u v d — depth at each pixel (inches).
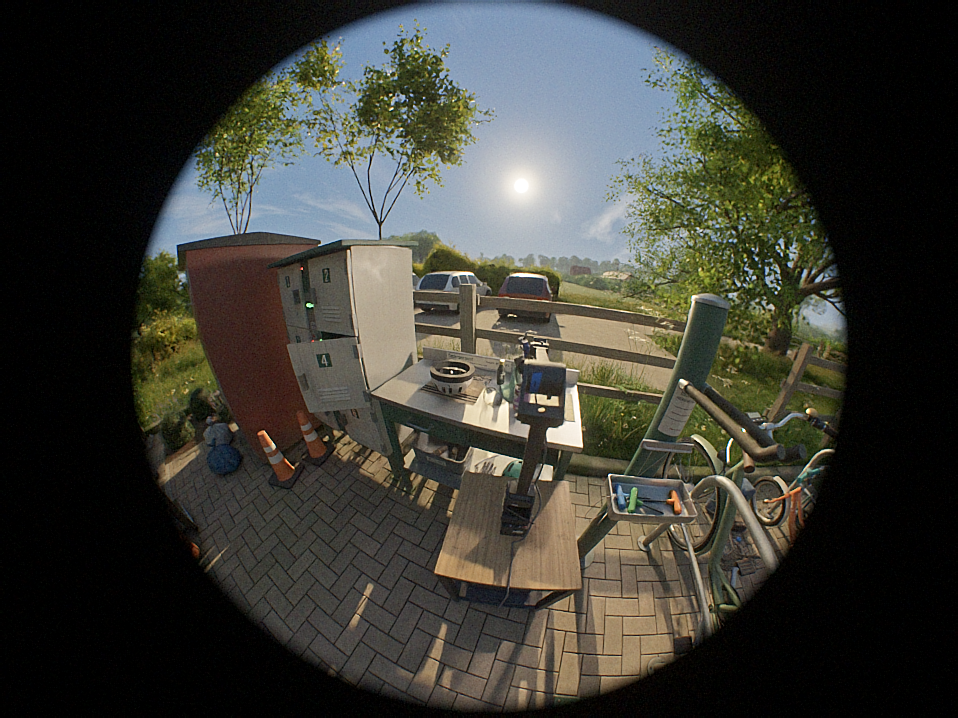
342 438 65.16
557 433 29.83
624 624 18.29
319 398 36.66
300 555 26.46
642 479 21.33
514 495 20.38
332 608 19.04
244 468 40.80
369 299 37.30
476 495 26.69
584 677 10.95
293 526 32.00
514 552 18.96
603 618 20.51
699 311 14.89
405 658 14.34
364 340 37.83
